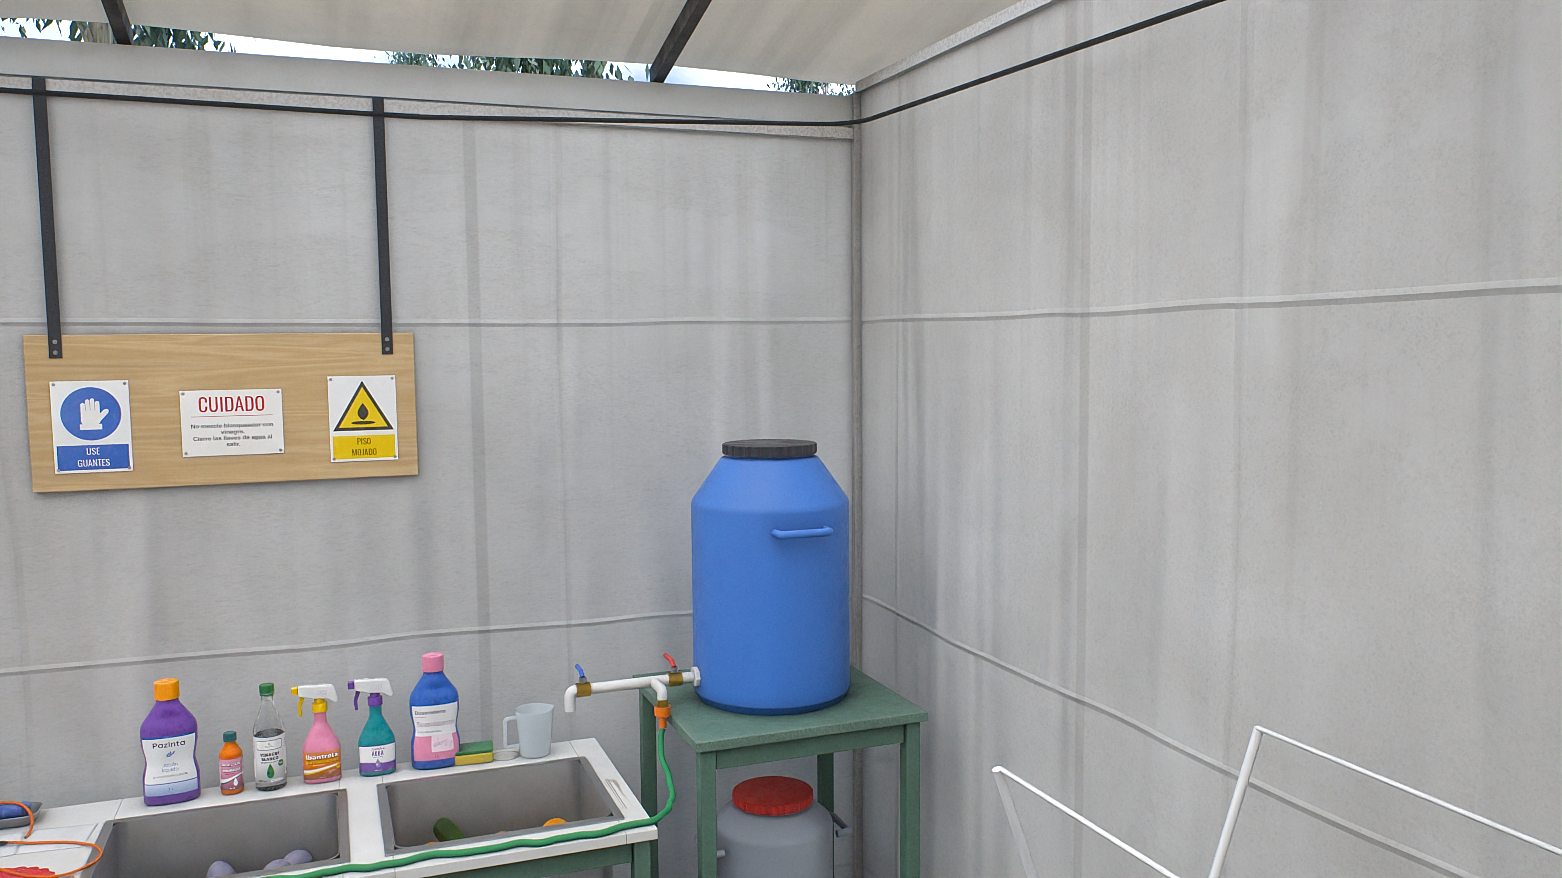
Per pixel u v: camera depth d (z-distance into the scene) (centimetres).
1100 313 221.7
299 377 270.8
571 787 279.5
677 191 300.7
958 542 274.8
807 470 268.3
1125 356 215.4
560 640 299.0
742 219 307.5
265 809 255.6
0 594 254.6
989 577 262.4
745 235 308.2
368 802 255.9
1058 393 235.3
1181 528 202.8
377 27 265.8
